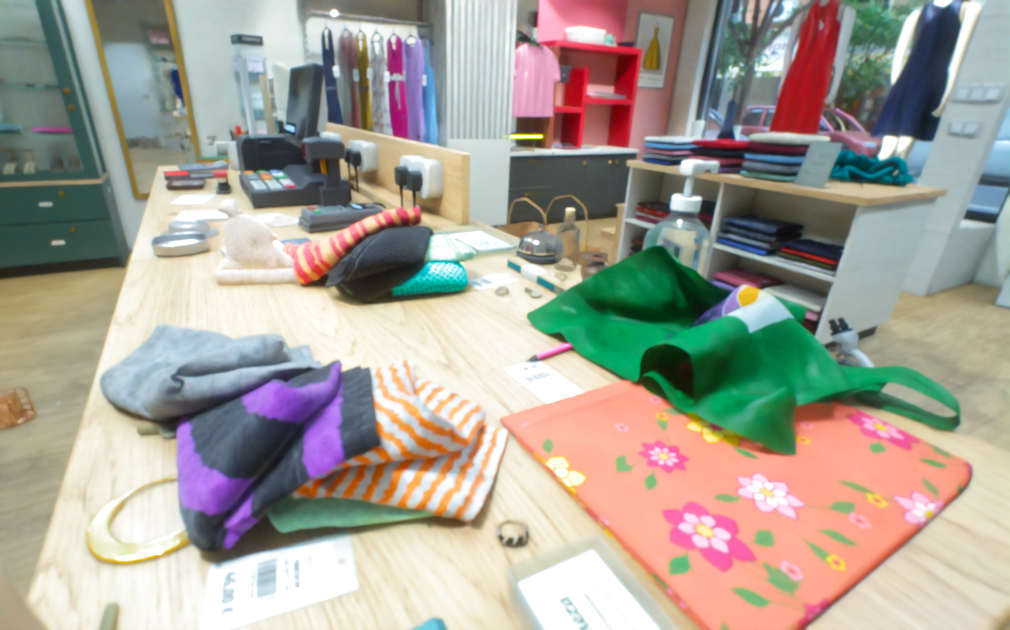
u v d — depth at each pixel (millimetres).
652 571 294
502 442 400
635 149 5426
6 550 1365
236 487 290
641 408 449
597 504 339
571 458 382
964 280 3831
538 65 4497
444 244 734
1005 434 2020
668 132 6118
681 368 525
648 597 282
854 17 3988
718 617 266
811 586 288
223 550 302
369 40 4136
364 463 317
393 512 323
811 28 4147
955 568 307
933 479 376
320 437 304
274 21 3779
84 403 2012
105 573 285
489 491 355
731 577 287
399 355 539
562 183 5097
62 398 2039
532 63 4461
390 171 1446
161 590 277
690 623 269
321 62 4023
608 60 5342
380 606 272
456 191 1094
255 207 1197
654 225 3332
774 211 2888
